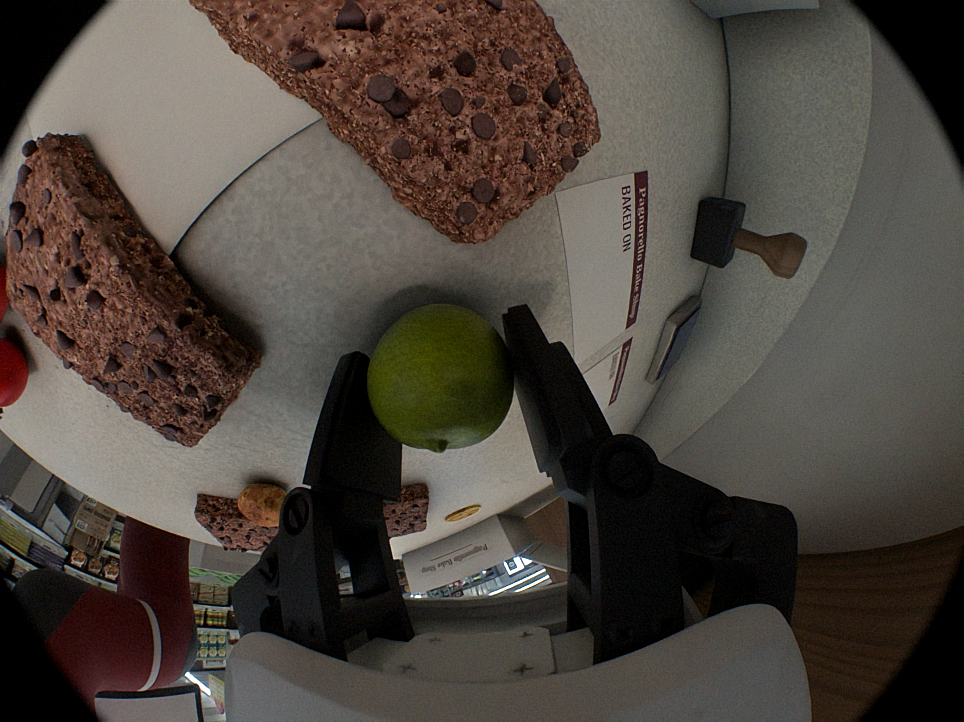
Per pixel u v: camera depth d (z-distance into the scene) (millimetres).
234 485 71
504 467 184
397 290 61
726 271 124
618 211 71
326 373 66
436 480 147
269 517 70
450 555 289
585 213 67
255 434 64
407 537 234
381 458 52
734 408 183
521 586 6977
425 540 281
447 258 61
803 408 89
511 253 68
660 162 61
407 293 63
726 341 155
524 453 182
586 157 53
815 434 75
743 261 104
